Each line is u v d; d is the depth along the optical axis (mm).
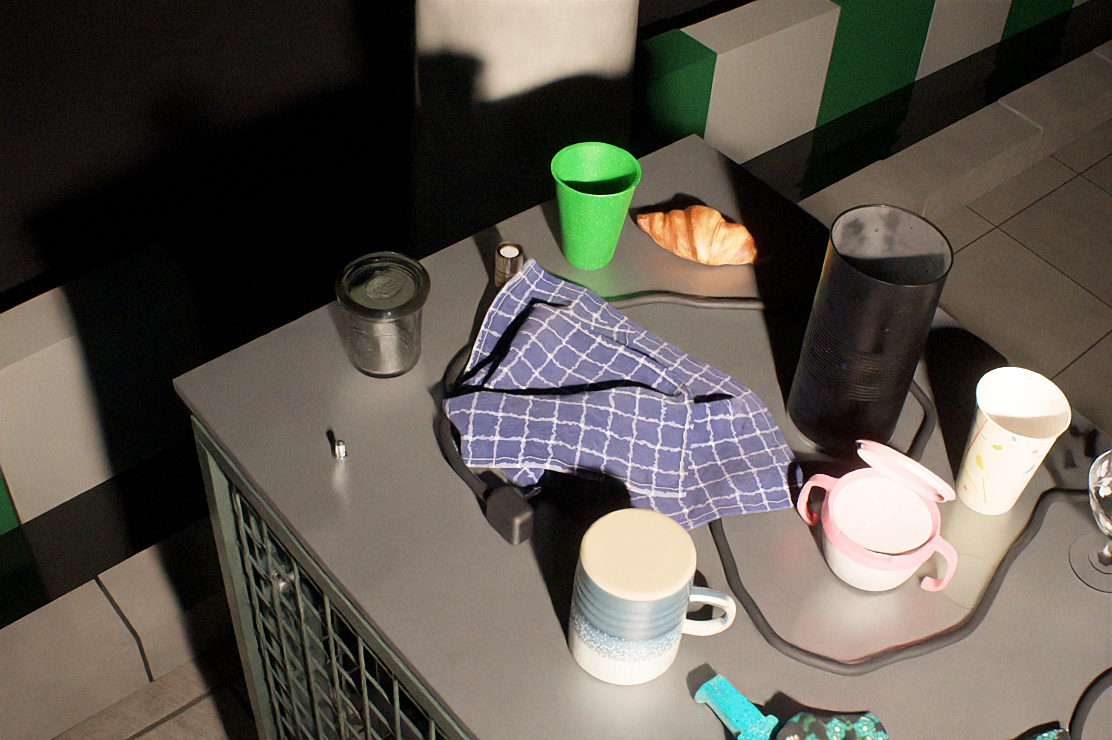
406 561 1048
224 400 1154
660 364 1219
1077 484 1155
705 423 1157
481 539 1070
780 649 1007
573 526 1086
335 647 2230
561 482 1093
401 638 997
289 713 1532
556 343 1201
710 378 1210
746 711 945
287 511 1074
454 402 1125
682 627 972
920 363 1251
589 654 970
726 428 1164
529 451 1095
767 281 1317
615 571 920
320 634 1476
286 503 1079
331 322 1232
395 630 1002
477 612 1020
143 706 2113
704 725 963
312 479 1099
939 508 1125
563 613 1025
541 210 1369
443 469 1118
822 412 1133
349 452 1123
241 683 2163
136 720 2093
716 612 1035
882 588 1048
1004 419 1126
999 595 1063
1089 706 979
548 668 989
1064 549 1101
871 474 1074
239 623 1381
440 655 990
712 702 954
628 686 982
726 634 1021
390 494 1095
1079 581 1078
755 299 1297
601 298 1261
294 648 1457
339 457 1108
